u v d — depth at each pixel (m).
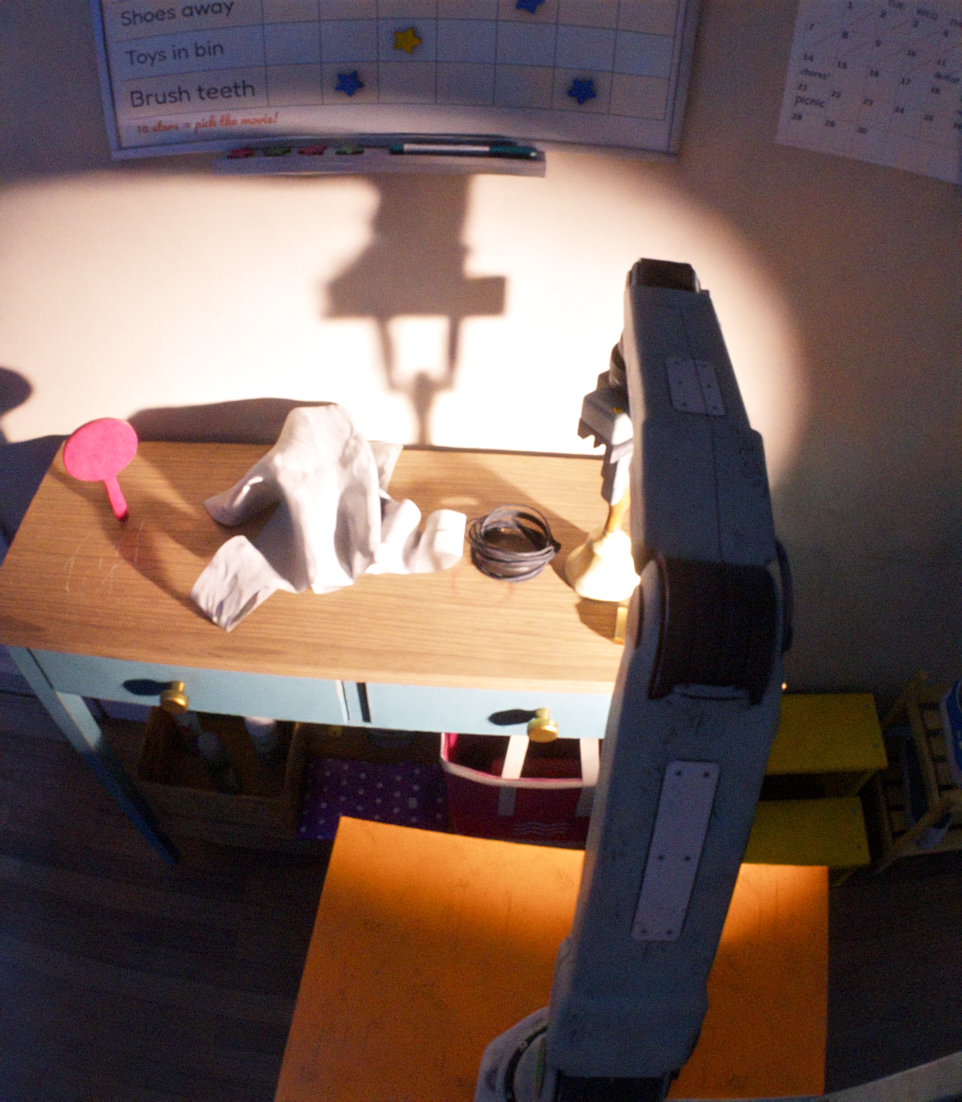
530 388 1.002
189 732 1.345
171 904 1.375
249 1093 1.140
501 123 0.750
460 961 0.762
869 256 0.831
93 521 0.960
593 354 0.961
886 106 0.695
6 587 0.885
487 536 0.963
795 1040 0.690
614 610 0.896
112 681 0.913
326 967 0.750
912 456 1.040
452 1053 0.693
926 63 0.650
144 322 0.944
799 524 1.148
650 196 0.809
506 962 0.762
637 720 0.412
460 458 1.049
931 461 1.044
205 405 1.038
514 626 0.879
